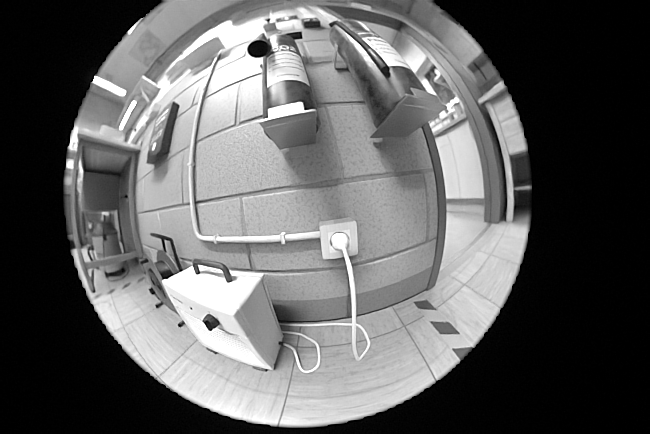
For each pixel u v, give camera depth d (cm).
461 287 12.0
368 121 28.4
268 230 30.8
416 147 26.3
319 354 15.3
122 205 54.3
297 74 19.0
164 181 37.6
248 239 29.6
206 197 33.6
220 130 34.0
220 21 48.4
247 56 34.5
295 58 19.6
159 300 23.3
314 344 19.3
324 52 30.3
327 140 29.6
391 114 16.7
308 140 27.3
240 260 31.8
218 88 35.2
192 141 33.5
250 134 32.2
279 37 19.5
